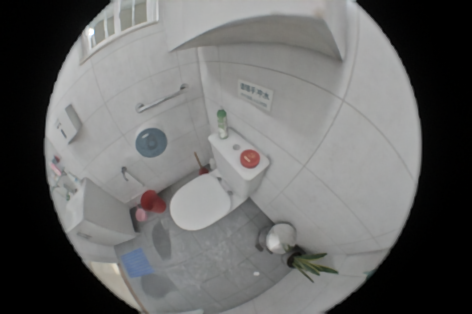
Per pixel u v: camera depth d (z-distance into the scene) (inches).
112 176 25.05
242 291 17.20
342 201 10.69
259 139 22.78
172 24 6.99
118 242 19.10
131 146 27.18
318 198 15.27
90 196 13.30
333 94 7.88
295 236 22.71
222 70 20.90
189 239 33.47
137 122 25.18
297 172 17.75
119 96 17.27
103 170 21.20
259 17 2.27
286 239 22.25
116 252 16.49
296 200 20.96
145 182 38.19
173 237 33.08
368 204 6.05
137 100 21.89
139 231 31.12
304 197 18.43
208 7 2.96
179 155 43.51
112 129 19.80
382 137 3.96
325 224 14.89
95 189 17.67
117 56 10.44
